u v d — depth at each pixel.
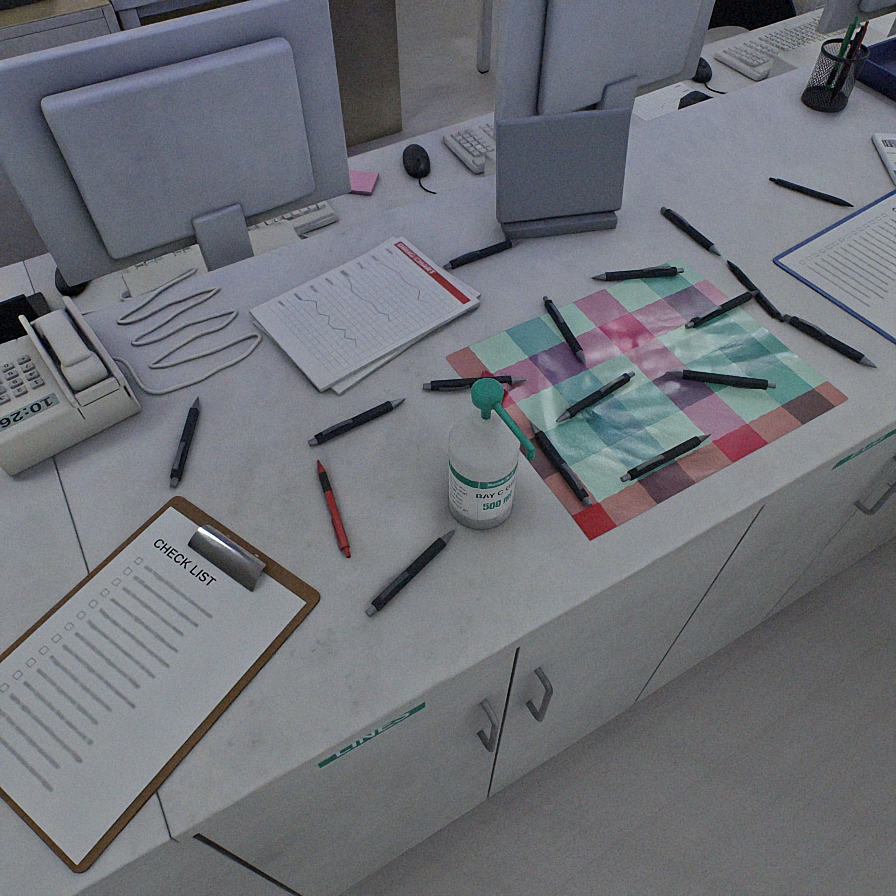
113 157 0.989
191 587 0.782
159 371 0.977
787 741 1.688
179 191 1.071
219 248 1.162
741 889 1.513
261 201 1.153
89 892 0.632
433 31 3.849
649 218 1.171
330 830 1.013
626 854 1.552
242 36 0.999
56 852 0.633
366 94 3.052
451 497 0.809
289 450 0.896
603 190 1.120
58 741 0.687
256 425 0.920
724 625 1.505
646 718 1.721
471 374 0.968
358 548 0.814
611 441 0.901
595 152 1.082
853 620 1.865
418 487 0.862
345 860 1.219
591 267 1.099
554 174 1.092
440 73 3.579
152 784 0.665
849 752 1.673
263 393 0.952
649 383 0.957
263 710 0.708
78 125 0.939
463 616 0.765
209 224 1.123
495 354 0.991
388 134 3.243
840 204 1.183
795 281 1.078
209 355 0.994
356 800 0.967
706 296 1.057
